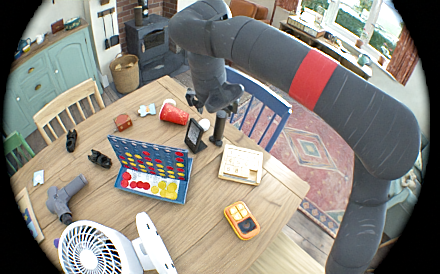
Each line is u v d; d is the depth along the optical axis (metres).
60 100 0.681
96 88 0.814
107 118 0.791
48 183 0.528
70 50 1.331
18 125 1.138
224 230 0.555
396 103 0.125
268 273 0.520
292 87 0.195
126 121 0.745
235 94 0.399
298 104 2.192
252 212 0.604
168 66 2.391
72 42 1.297
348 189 1.484
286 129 1.900
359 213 0.197
